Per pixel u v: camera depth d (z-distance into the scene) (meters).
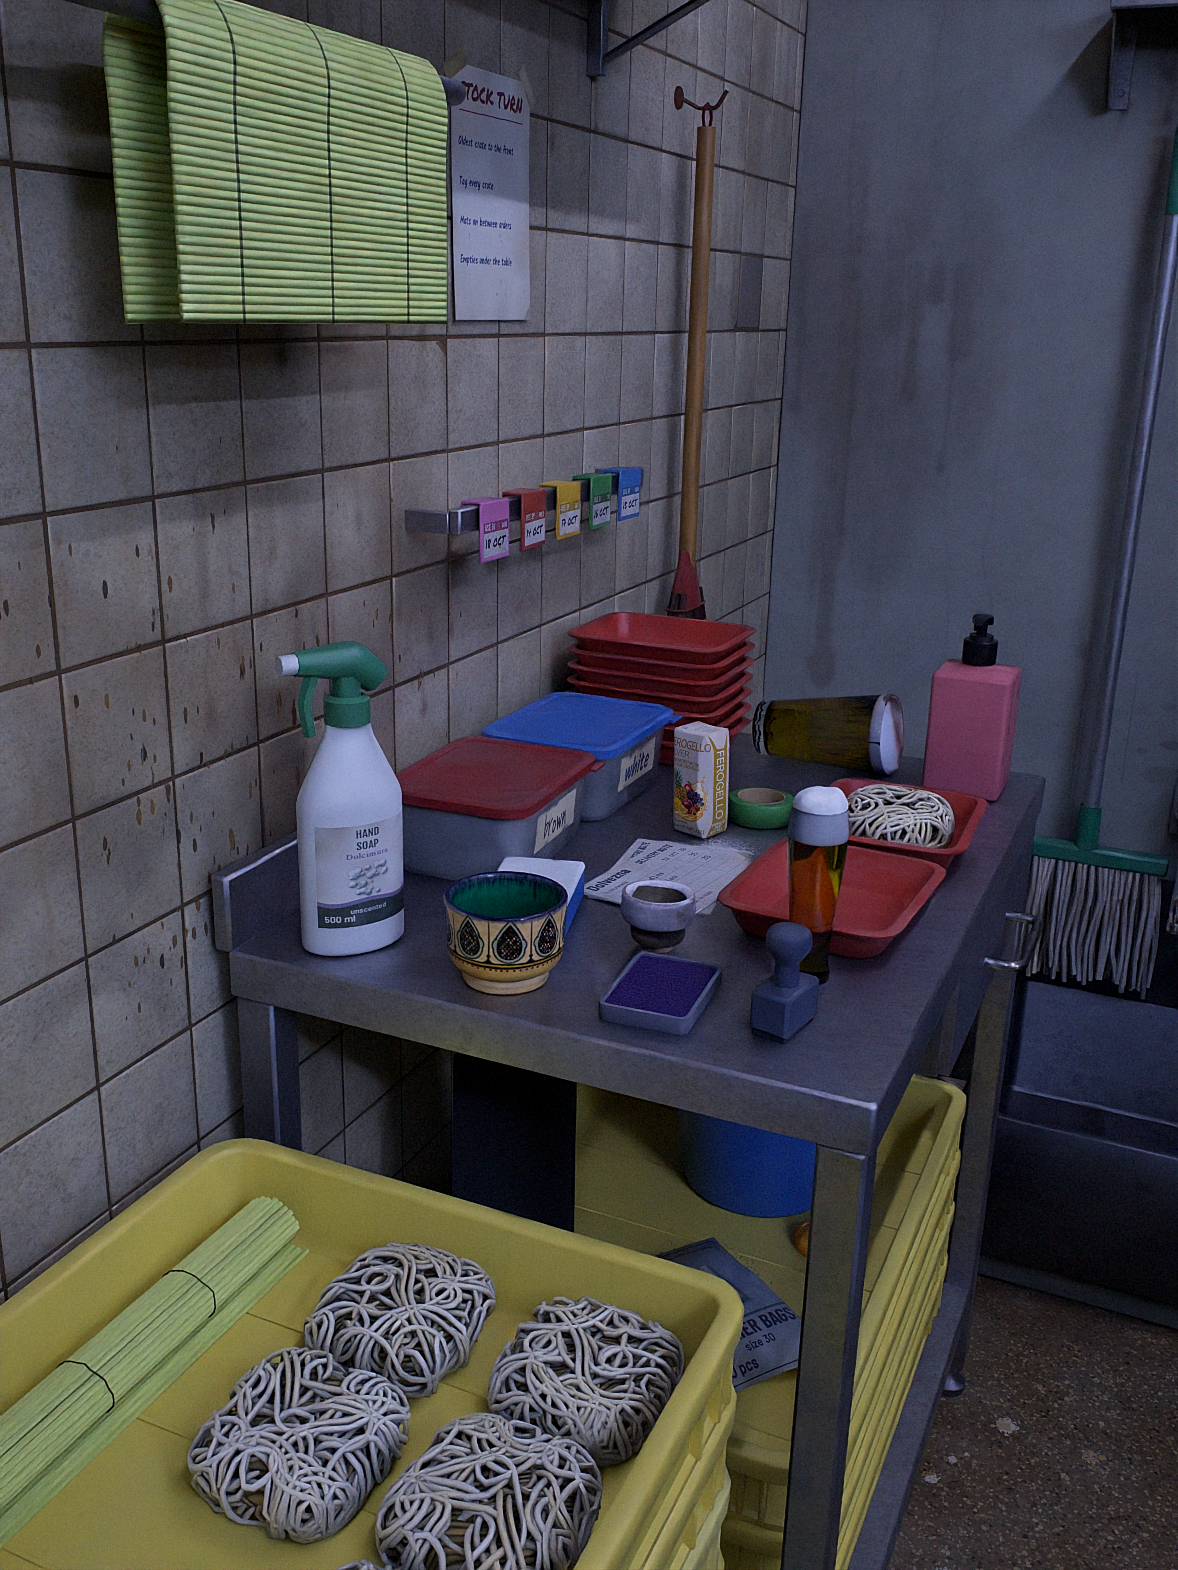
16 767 0.903
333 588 1.191
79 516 0.920
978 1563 1.554
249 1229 1.023
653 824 1.387
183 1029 1.100
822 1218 0.947
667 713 1.471
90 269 0.897
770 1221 1.495
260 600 1.103
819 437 2.214
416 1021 1.040
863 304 2.133
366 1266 0.994
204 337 1.002
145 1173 1.082
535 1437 0.837
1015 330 2.057
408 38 1.170
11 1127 0.947
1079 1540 1.586
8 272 0.840
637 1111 1.692
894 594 2.234
